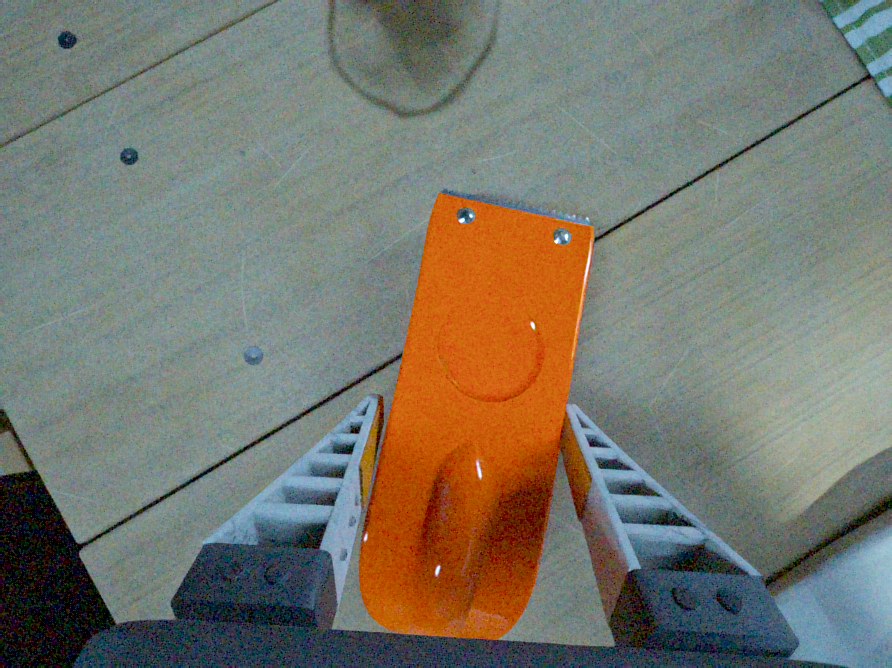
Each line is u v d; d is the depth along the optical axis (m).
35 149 0.175
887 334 0.181
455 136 0.181
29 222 0.173
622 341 0.177
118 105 0.177
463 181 0.179
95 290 0.172
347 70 0.181
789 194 0.183
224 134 0.178
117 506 0.167
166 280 0.173
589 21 0.186
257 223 0.176
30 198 0.174
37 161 0.175
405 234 0.177
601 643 0.169
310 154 0.178
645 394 0.176
